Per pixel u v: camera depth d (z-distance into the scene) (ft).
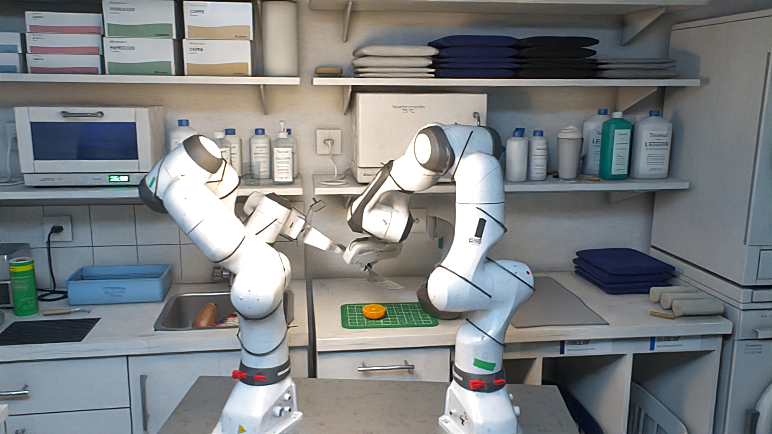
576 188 7.173
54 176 6.582
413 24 7.625
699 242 7.445
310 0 6.887
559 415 5.178
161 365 6.239
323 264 8.053
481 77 6.881
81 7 7.126
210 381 5.721
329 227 7.971
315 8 7.305
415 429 4.946
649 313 6.933
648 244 8.584
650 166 7.515
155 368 6.237
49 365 6.097
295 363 6.415
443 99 6.773
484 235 4.667
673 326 6.626
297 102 7.624
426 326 6.485
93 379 6.178
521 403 5.363
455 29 7.701
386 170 5.507
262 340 4.859
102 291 7.067
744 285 6.762
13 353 5.963
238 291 4.568
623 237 8.517
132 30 6.378
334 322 6.592
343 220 7.977
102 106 6.631
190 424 5.007
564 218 8.356
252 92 7.535
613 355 7.068
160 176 4.943
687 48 7.611
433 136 4.763
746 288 6.802
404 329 6.417
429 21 7.643
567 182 7.276
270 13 6.610
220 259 4.835
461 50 6.775
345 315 6.761
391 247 6.617
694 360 7.265
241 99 7.534
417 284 7.859
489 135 4.986
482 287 4.690
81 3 7.118
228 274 7.647
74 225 7.535
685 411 7.461
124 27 6.362
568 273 8.369
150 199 4.967
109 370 6.182
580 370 7.903
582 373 7.849
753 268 6.733
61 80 6.262
